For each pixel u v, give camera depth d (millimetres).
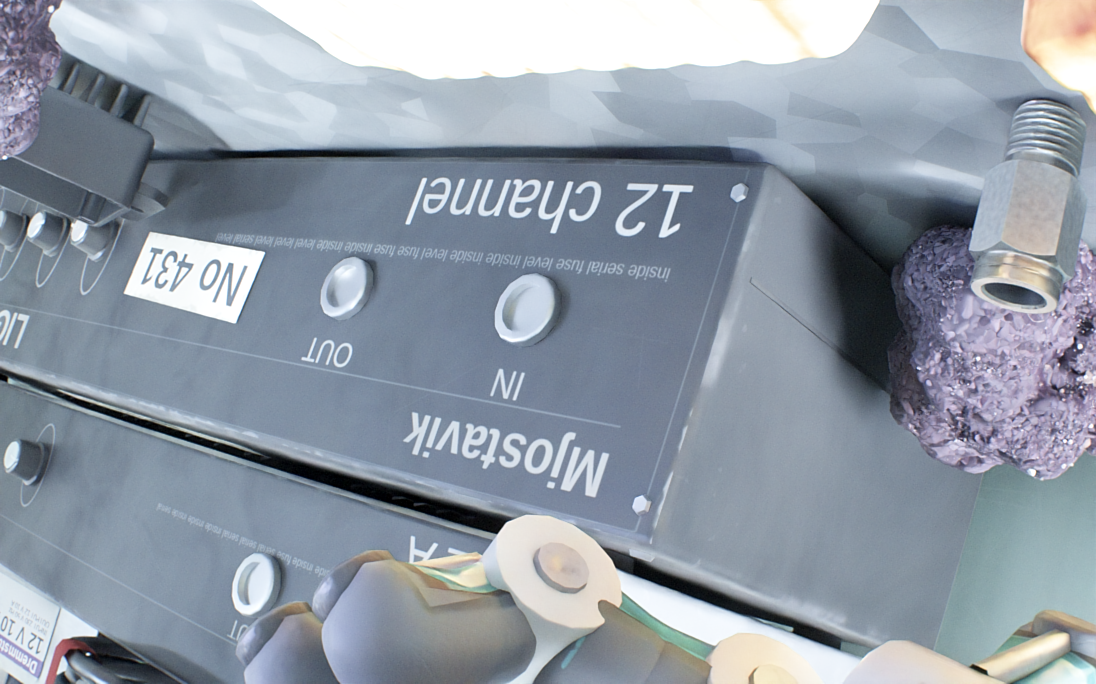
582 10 184
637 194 281
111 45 334
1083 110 205
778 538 279
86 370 401
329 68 304
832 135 252
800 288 275
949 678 71
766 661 86
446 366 298
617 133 288
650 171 282
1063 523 378
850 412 298
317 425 318
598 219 286
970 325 236
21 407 447
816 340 282
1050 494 384
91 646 354
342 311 324
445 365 298
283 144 378
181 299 378
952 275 241
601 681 81
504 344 289
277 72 317
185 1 287
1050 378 247
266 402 334
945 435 266
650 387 260
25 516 416
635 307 270
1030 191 199
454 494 282
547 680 82
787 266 270
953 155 241
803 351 278
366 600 75
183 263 385
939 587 350
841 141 253
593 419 266
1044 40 150
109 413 471
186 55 324
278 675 81
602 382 268
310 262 345
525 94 283
